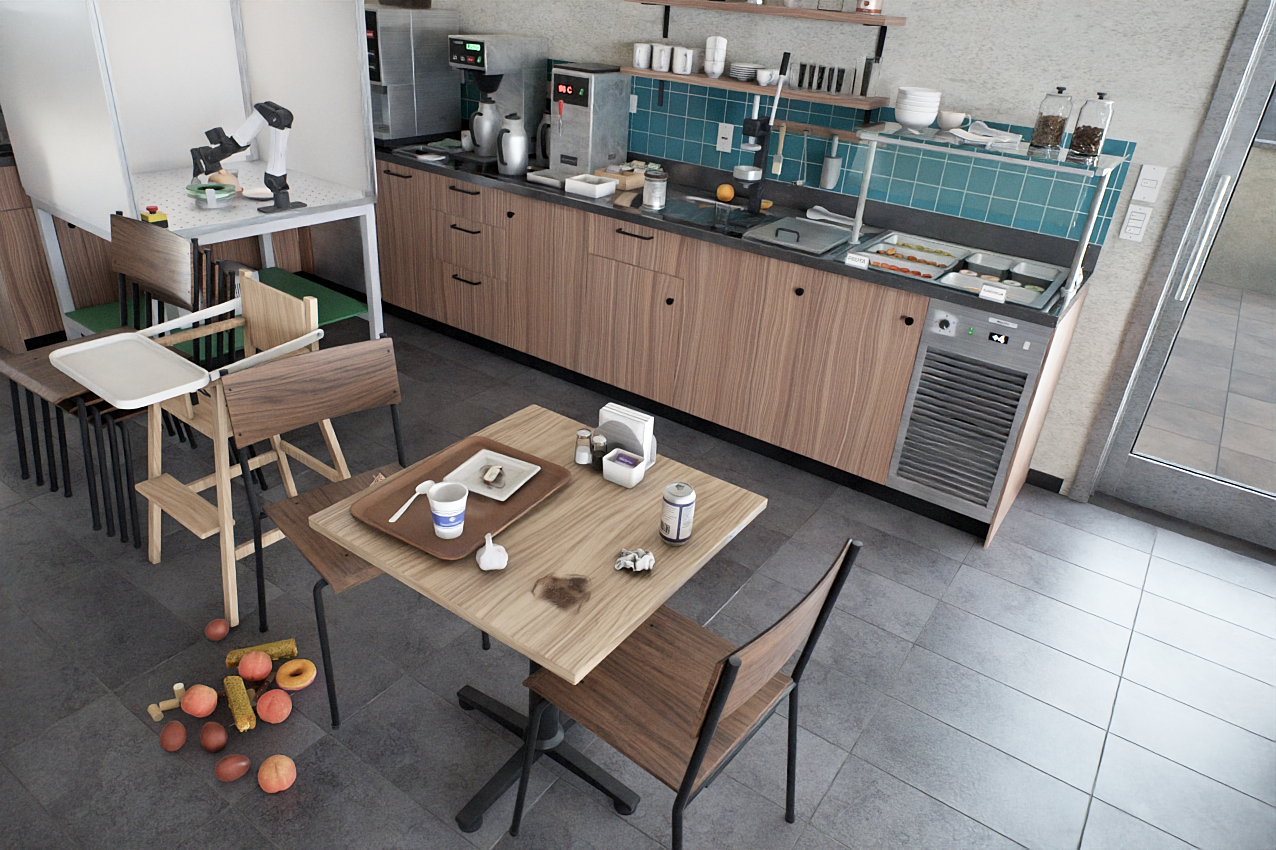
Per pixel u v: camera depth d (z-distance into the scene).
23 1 3.030
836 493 3.376
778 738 2.254
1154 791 2.183
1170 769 2.251
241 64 4.157
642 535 1.751
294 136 4.138
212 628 2.393
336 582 2.015
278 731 2.163
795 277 3.166
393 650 2.444
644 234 3.492
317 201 3.741
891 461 3.200
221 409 2.277
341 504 1.776
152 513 2.635
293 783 2.031
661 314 3.583
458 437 3.567
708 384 3.568
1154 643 2.699
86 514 2.917
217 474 2.341
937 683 2.475
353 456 3.375
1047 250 3.186
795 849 1.966
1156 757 2.284
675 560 1.683
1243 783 2.226
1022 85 3.066
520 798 1.877
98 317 3.842
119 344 2.362
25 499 2.973
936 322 2.918
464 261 4.163
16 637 2.388
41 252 3.826
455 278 4.181
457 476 1.875
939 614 2.754
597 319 3.798
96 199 3.210
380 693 2.298
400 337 4.468
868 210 3.526
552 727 2.085
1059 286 2.936
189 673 2.314
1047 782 2.186
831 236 3.297
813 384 3.279
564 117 3.826
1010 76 3.078
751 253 3.238
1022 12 2.988
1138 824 2.091
